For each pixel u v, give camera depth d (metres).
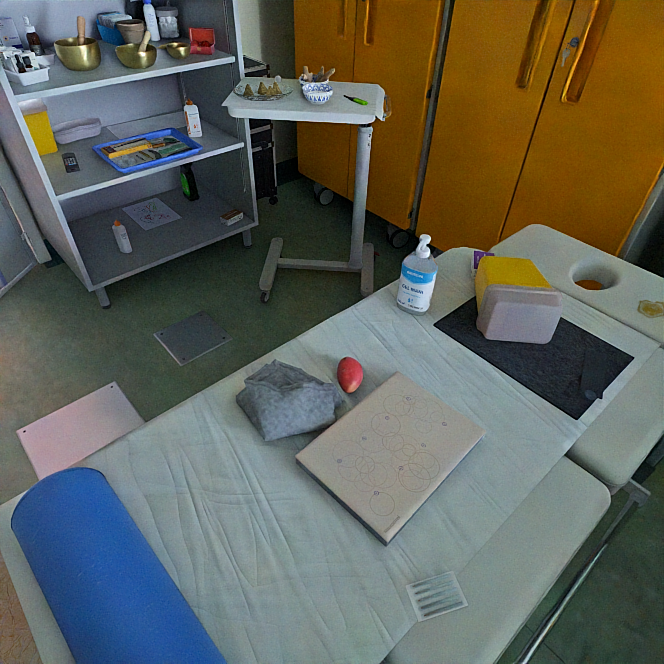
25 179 2.033
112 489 0.823
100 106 2.291
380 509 0.782
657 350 1.121
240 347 2.075
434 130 2.041
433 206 2.235
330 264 2.360
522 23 1.589
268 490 0.836
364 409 0.931
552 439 0.930
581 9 1.447
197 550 0.758
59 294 2.309
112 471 0.856
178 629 0.625
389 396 0.957
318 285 2.412
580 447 0.921
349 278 2.462
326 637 0.674
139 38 1.997
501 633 0.686
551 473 0.875
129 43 1.998
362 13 2.049
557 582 1.398
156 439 0.907
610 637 1.297
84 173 1.966
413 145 2.162
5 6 1.875
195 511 0.805
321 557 0.755
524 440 0.926
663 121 1.418
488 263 1.184
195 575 0.730
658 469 1.683
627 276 1.338
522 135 1.761
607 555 1.459
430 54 1.894
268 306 2.282
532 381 1.034
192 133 2.259
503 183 1.908
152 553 0.732
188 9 2.100
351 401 0.986
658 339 1.158
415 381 1.031
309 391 0.936
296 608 0.701
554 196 1.773
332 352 1.089
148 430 0.921
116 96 2.314
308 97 1.714
